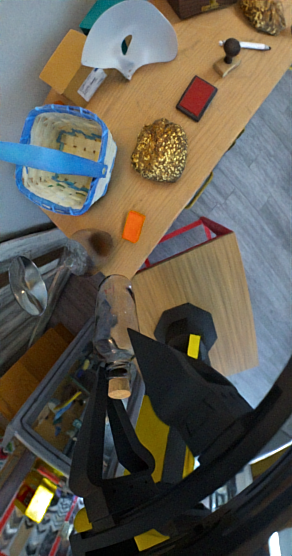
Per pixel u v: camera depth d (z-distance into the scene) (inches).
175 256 19.75
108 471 15.85
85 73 9.37
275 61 7.73
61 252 41.09
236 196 40.55
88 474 2.09
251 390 55.13
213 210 42.97
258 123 33.69
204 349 17.98
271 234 40.54
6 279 25.30
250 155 36.73
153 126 11.02
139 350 3.47
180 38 9.04
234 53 7.09
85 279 57.46
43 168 5.30
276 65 7.83
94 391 4.02
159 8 8.26
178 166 11.28
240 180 39.19
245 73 8.86
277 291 43.86
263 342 48.96
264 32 7.02
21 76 9.49
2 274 23.50
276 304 44.87
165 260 20.28
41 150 5.03
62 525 61.77
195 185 12.42
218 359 21.62
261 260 43.02
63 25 8.42
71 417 42.91
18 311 35.34
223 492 76.14
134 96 11.40
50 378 20.10
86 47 7.15
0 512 7.34
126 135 12.46
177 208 13.20
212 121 10.76
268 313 46.19
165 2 7.92
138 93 11.26
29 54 8.49
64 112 8.80
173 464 9.43
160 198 13.28
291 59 7.18
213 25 7.98
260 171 37.15
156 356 2.84
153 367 2.72
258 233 41.46
